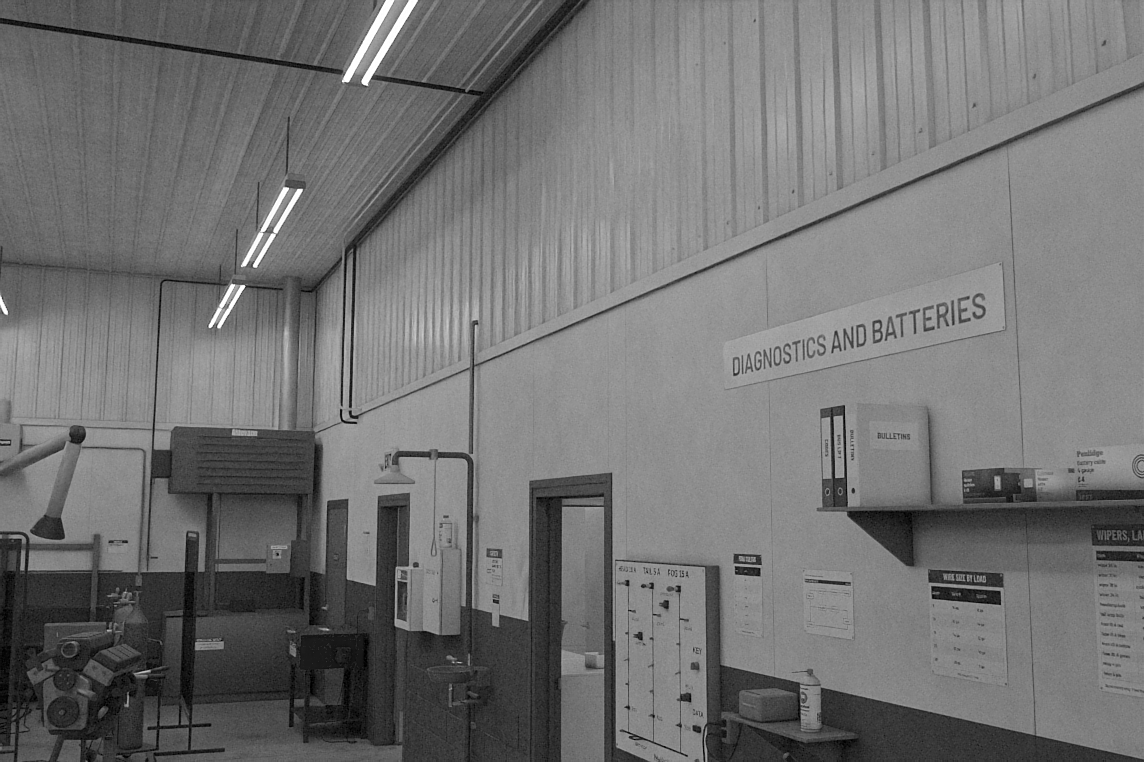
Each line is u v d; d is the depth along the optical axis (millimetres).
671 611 4578
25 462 11315
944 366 3239
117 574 12114
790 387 3968
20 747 9263
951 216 3243
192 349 12680
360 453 10592
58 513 11042
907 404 3381
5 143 8235
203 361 12726
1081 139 2812
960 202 3211
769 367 4097
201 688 11585
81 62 6793
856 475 3172
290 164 8734
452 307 7972
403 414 9130
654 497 4903
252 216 10229
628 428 5183
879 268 3539
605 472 5395
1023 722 2889
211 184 9249
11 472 11467
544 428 6176
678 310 4785
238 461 11999
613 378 5366
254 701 11789
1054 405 2851
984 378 3087
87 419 12177
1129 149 2674
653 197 5042
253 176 9036
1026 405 2939
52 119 7756
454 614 7411
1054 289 2870
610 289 5419
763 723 3708
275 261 11987
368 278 10593
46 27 6155
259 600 12656
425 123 7847
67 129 7956
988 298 3084
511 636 6495
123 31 6365
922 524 3291
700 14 4710
